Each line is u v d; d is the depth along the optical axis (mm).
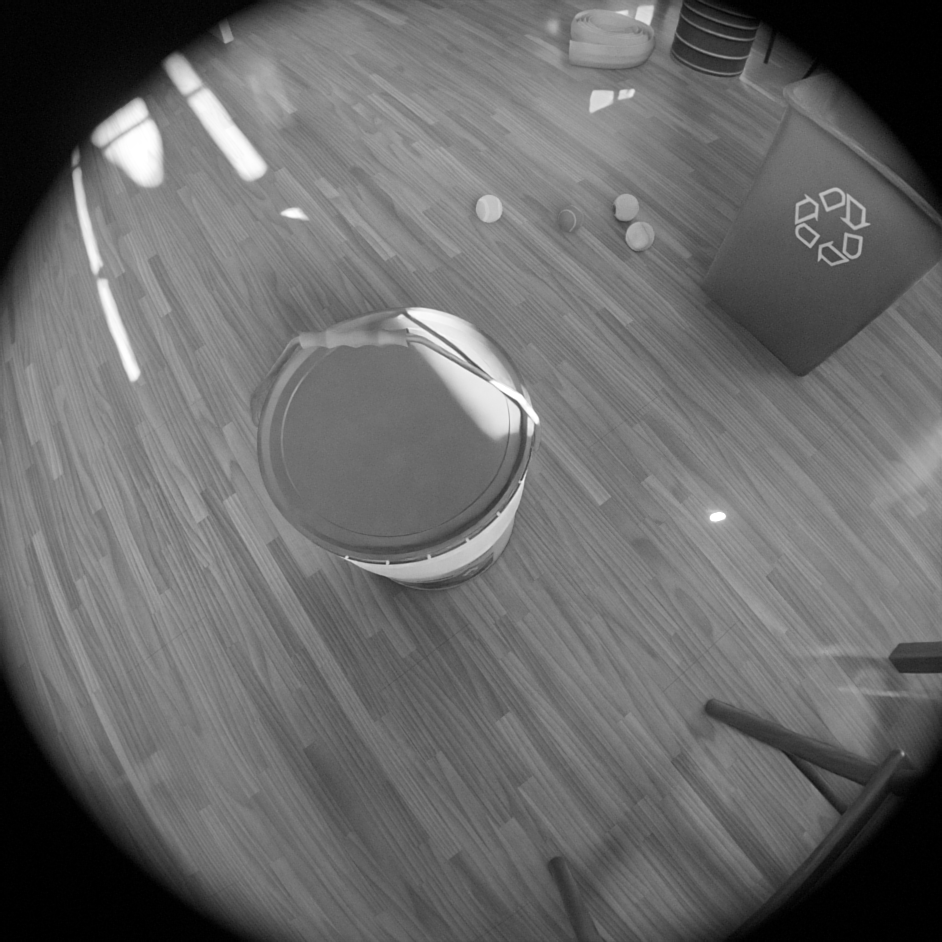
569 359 1027
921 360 1036
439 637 835
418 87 1381
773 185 765
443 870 706
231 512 913
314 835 722
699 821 727
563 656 823
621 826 728
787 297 900
